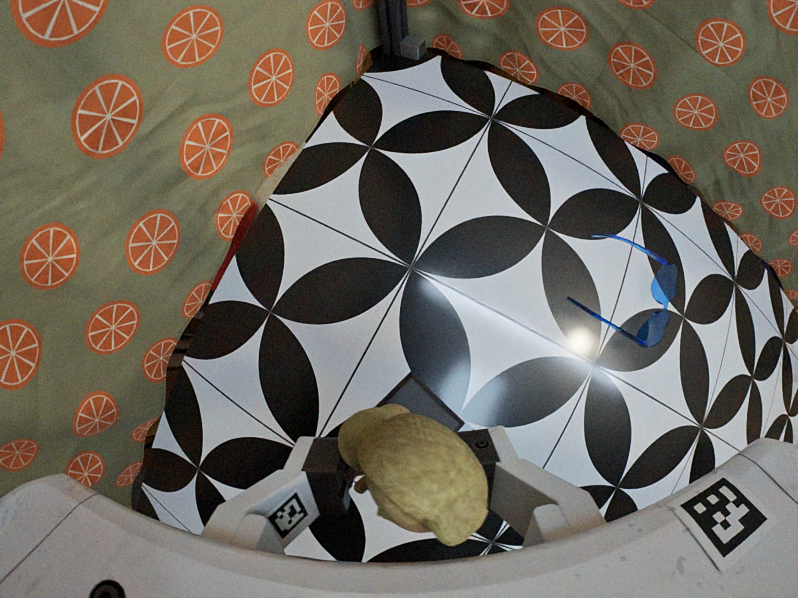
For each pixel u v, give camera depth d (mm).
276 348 425
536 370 392
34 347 178
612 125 441
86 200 194
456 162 455
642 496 334
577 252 416
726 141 274
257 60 296
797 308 778
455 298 418
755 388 330
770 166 220
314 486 69
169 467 402
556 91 467
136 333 342
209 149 333
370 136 475
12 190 108
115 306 286
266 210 466
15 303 144
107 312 278
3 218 107
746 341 352
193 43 211
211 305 445
